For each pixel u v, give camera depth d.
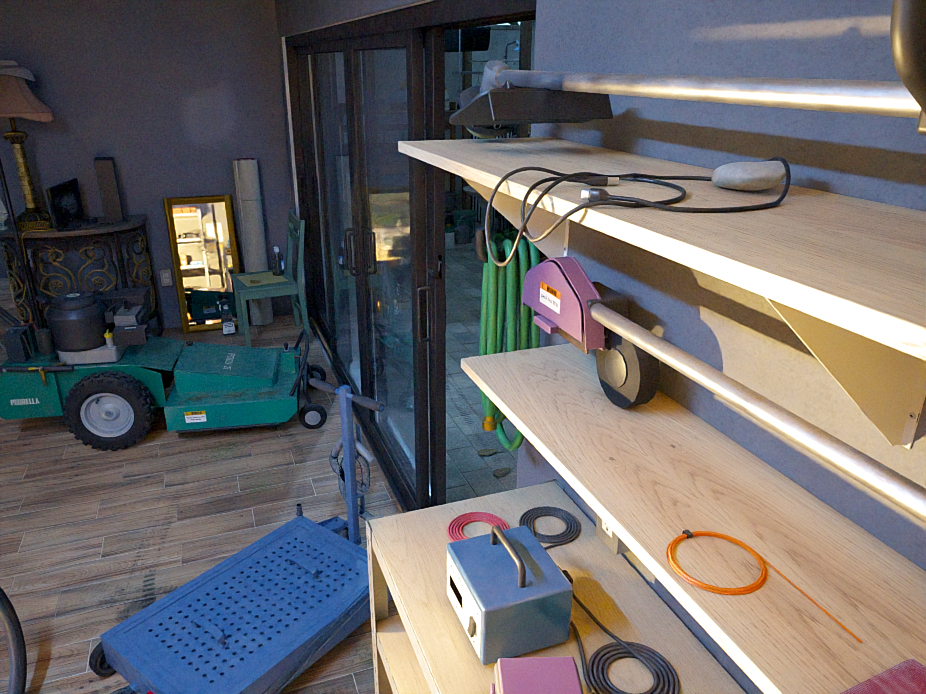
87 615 2.532
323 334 5.174
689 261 0.556
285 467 3.472
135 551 2.867
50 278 4.887
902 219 0.651
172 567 2.777
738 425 0.982
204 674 2.072
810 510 0.838
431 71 2.244
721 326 0.988
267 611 2.308
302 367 3.680
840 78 0.760
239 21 4.741
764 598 0.698
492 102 1.012
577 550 1.328
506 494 1.500
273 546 2.620
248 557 2.560
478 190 1.279
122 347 3.688
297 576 2.467
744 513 0.831
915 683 0.595
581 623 1.154
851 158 0.760
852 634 0.652
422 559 1.301
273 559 2.551
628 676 1.055
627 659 1.085
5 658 2.132
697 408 1.062
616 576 1.261
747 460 0.943
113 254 4.976
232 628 2.237
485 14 1.669
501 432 1.613
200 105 4.836
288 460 3.534
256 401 3.621
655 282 1.121
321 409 3.793
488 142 1.278
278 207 5.263
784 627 0.662
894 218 0.655
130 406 3.527
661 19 1.025
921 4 0.424
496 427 1.522
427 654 1.091
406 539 1.355
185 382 3.686
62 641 2.418
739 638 0.649
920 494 0.590
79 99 4.575
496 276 1.394
